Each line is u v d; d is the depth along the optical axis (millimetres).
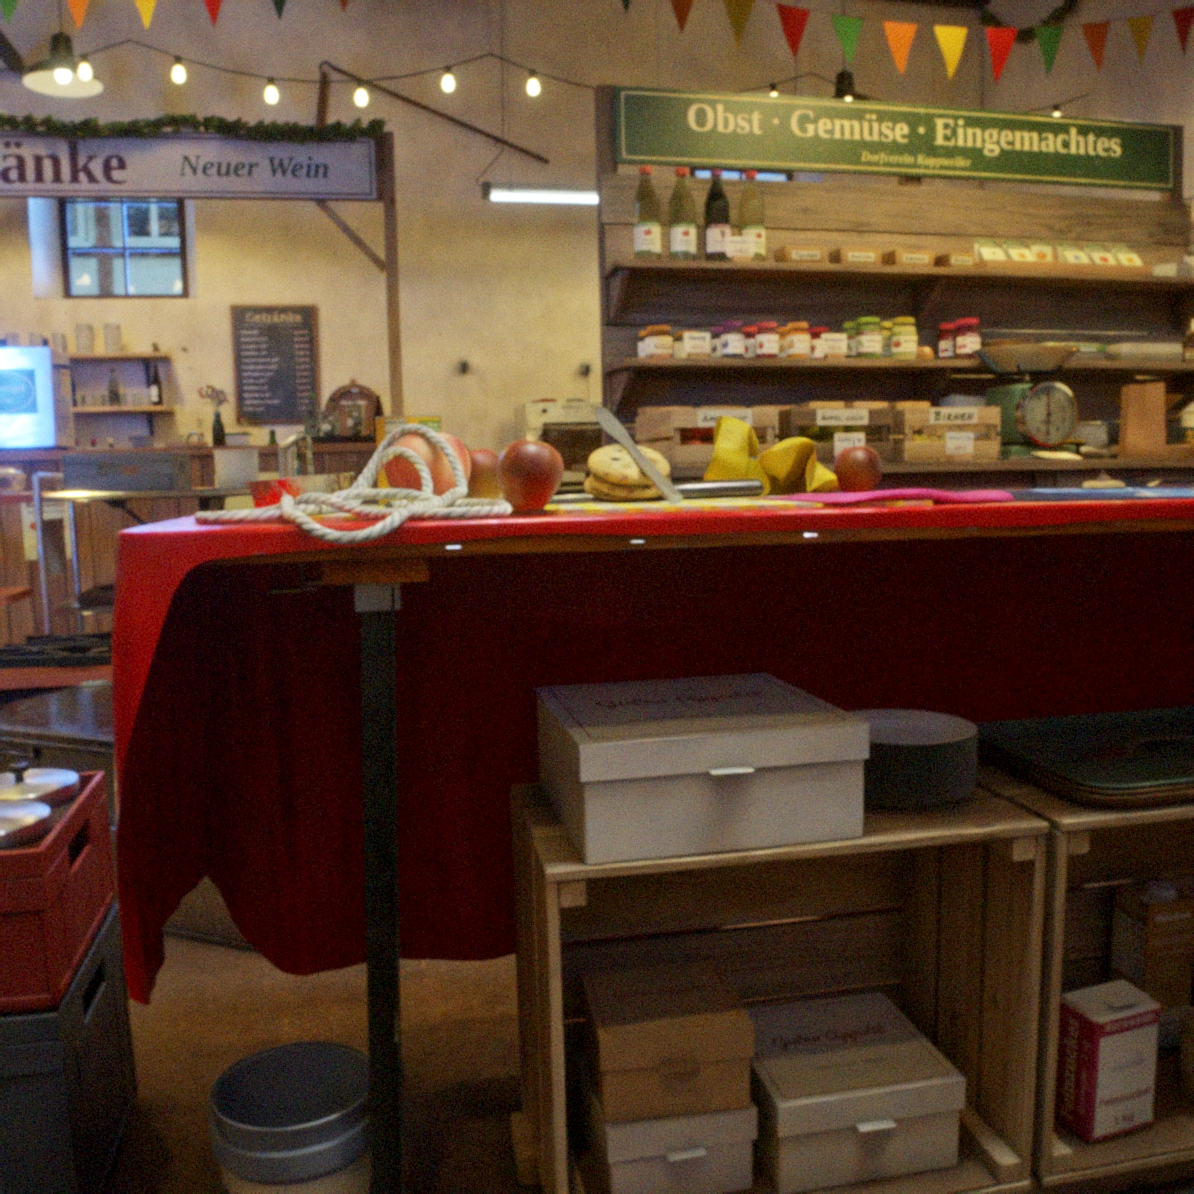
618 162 3450
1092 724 1376
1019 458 3108
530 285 7359
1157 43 6108
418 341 7245
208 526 906
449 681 1435
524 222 7306
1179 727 1360
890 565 1528
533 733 1474
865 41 7667
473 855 1473
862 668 1544
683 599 1474
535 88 5071
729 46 7470
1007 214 3755
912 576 1537
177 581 855
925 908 1302
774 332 3409
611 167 3467
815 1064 1157
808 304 3638
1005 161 3727
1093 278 3634
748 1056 1085
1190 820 1431
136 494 3057
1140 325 3915
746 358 3357
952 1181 1107
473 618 1431
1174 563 1618
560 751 1087
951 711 1583
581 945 1292
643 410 3413
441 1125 1325
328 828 1427
